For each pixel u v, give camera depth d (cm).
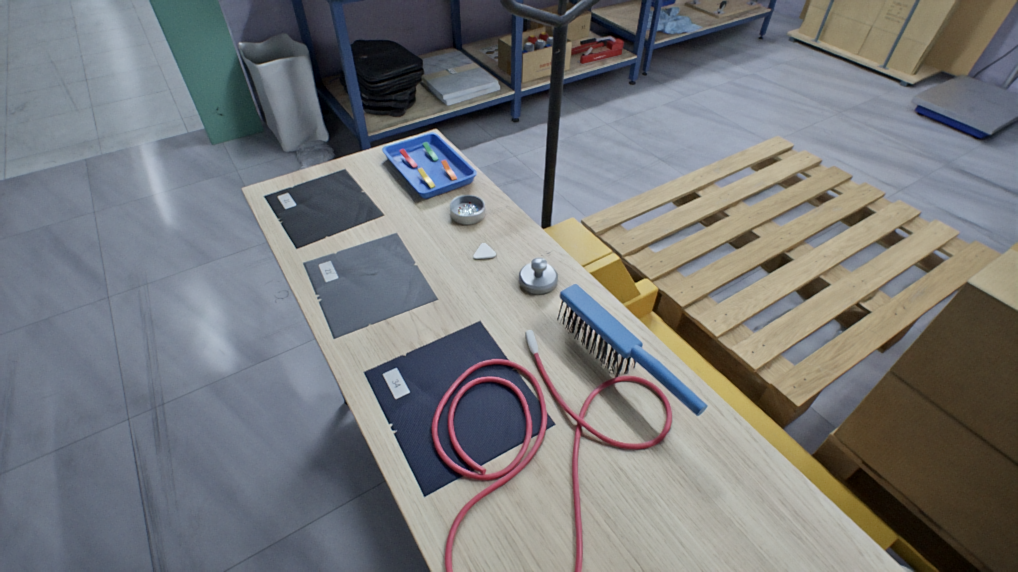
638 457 71.1
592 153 270.5
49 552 136.6
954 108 286.8
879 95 317.8
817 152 273.0
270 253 216.2
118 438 158.8
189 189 246.1
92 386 171.4
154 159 263.2
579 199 243.4
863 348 167.4
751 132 286.4
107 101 304.4
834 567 61.9
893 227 209.4
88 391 170.1
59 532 140.0
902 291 185.0
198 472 151.7
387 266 96.4
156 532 140.2
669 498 67.3
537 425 74.2
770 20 401.8
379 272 95.3
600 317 79.6
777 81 329.7
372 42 268.0
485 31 329.3
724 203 219.3
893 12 323.5
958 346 109.9
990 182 255.7
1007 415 106.9
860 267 193.3
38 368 176.1
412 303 90.1
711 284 186.5
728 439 73.1
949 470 121.7
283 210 107.3
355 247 99.9
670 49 362.5
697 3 362.6
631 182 253.1
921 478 128.5
